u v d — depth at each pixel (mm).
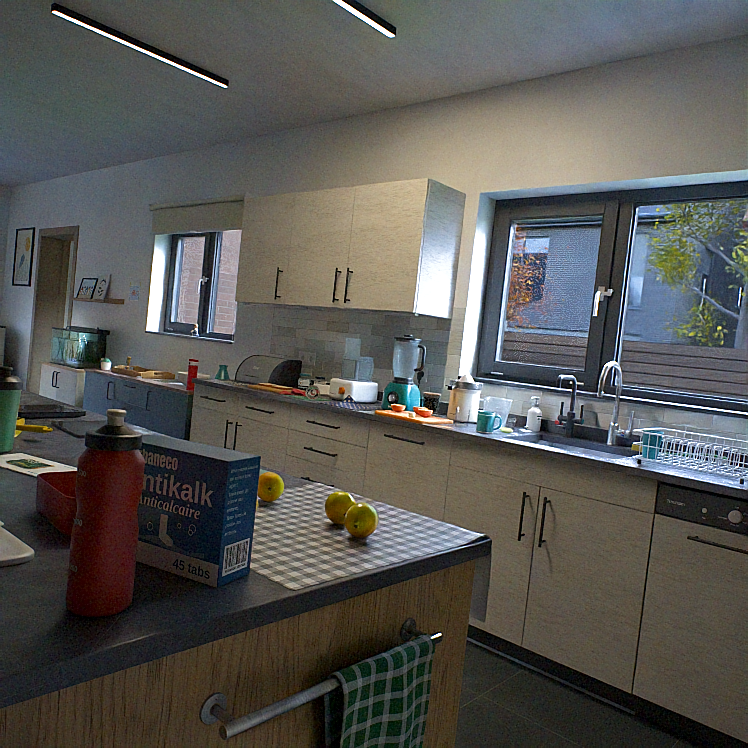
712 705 2213
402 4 2820
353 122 4278
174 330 5877
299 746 929
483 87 3601
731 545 2193
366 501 1413
